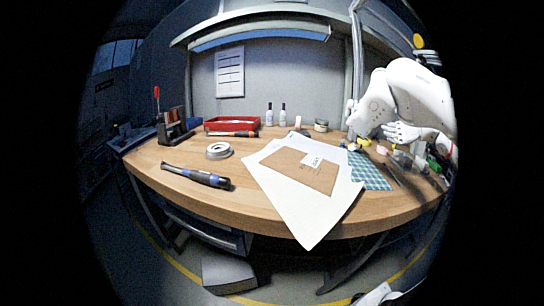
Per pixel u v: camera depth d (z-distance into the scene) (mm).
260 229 210
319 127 650
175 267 612
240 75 751
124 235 528
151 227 842
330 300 464
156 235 793
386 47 341
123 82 1350
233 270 534
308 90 717
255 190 255
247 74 751
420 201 126
